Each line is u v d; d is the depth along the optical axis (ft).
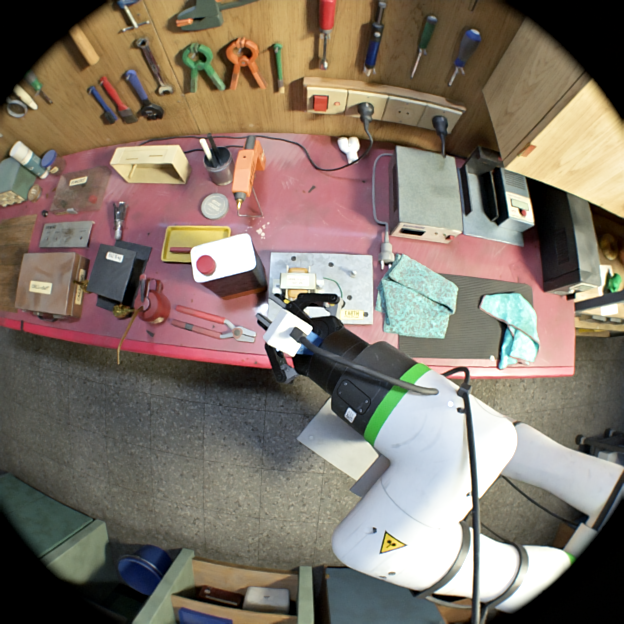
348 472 4.814
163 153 2.170
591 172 1.258
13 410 4.854
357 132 2.500
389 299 2.317
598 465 1.112
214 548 4.614
